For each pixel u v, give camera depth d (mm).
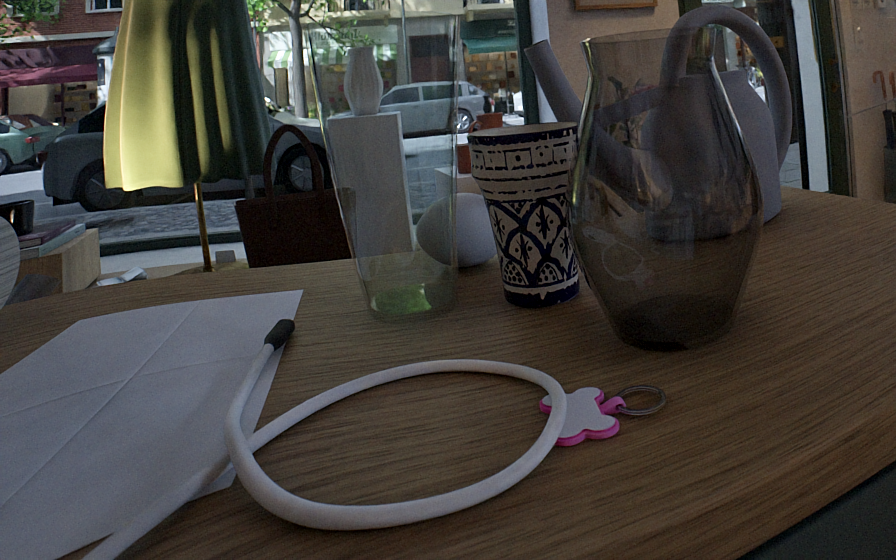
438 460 186
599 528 147
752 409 205
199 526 155
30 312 346
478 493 160
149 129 1417
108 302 352
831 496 174
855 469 180
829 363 231
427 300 370
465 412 222
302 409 212
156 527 157
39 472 189
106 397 231
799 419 192
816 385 214
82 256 1451
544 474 176
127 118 1387
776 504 164
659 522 148
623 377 248
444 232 421
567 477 174
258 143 1635
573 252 367
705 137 469
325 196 1527
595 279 397
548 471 178
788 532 171
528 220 348
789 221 484
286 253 1429
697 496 157
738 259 404
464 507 157
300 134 1537
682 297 345
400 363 272
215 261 1763
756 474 164
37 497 177
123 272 1625
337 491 167
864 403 193
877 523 186
